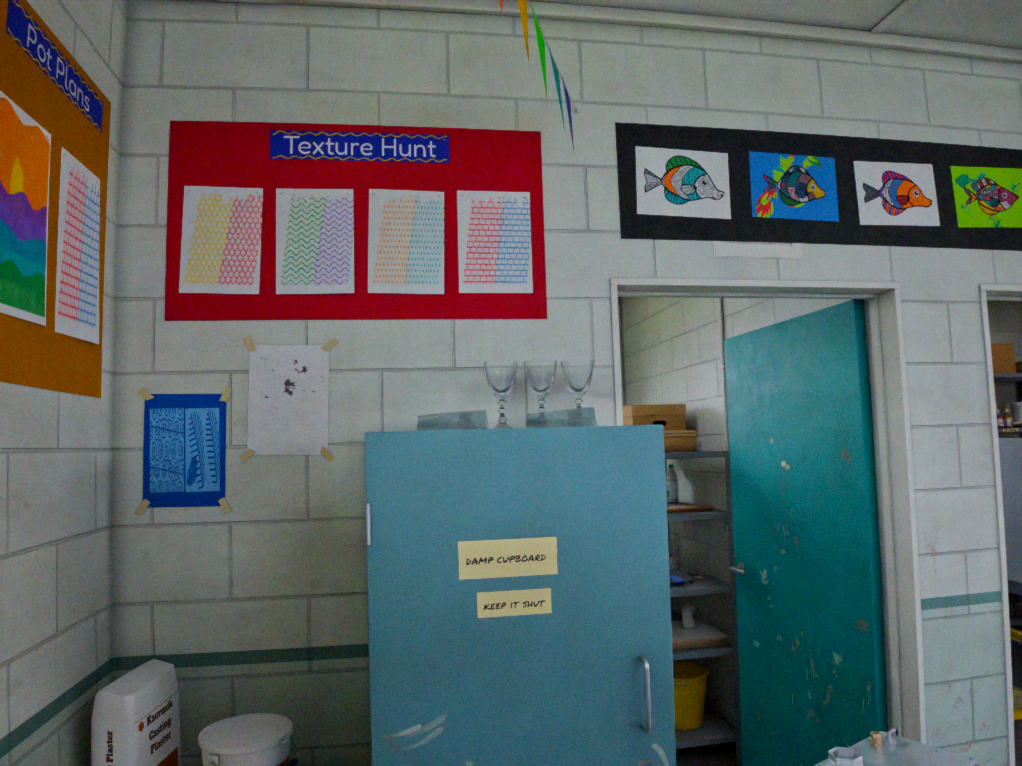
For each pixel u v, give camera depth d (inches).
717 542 145.29
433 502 54.69
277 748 60.43
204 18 75.61
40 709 54.11
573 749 54.72
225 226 74.03
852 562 91.82
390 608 53.50
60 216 59.49
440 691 53.54
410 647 53.48
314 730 71.22
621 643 56.03
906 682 83.90
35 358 55.16
